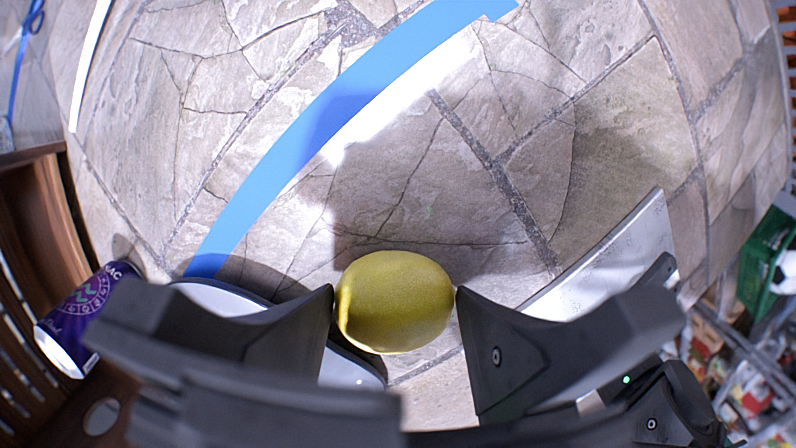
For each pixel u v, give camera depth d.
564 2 0.114
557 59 0.130
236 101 0.141
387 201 0.165
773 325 0.333
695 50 0.110
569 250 0.177
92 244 0.184
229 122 0.146
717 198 0.157
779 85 0.097
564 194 0.162
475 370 0.109
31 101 0.114
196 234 0.175
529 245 0.175
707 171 0.148
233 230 0.173
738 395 0.446
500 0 0.118
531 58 0.131
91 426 1.420
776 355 0.314
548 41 0.126
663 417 0.083
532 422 0.061
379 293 0.128
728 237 0.173
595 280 0.176
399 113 0.146
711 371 0.623
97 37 0.107
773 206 0.310
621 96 0.134
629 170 0.153
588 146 0.149
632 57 0.122
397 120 0.148
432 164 0.157
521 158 0.154
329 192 0.163
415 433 0.061
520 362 0.069
